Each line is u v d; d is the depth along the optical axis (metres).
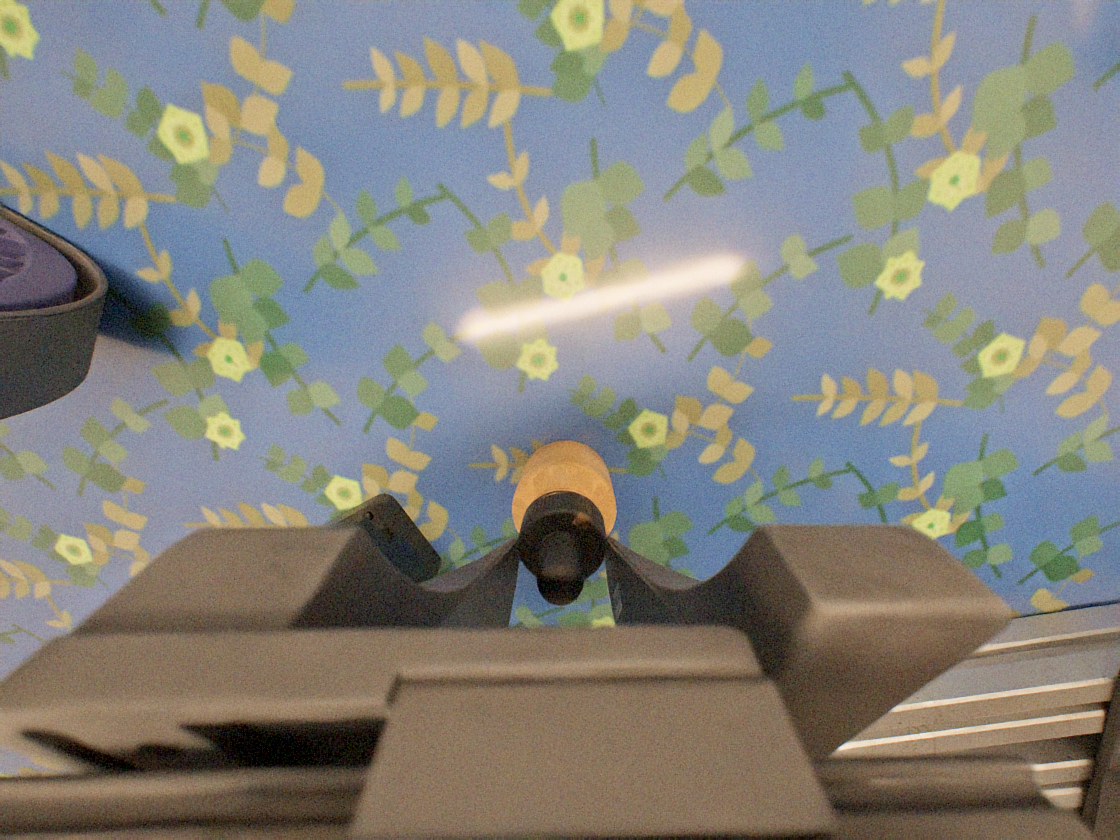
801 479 0.194
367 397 0.184
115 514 0.206
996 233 0.159
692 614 0.059
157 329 0.176
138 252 0.166
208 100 0.149
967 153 0.151
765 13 0.139
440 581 0.082
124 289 0.171
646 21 0.140
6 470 0.199
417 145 0.152
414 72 0.145
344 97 0.148
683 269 0.165
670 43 0.142
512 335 0.174
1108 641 0.201
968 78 0.144
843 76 0.144
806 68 0.143
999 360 0.175
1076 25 0.139
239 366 0.180
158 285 0.170
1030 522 0.200
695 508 0.200
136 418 0.189
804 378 0.178
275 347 0.178
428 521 0.204
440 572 0.214
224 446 0.193
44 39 0.144
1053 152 0.150
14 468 0.198
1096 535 0.201
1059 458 0.189
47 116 0.151
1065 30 0.139
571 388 0.181
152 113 0.151
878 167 0.153
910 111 0.147
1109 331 0.170
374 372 0.180
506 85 0.146
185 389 0.184
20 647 0.235
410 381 0.181
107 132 0.153
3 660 0.238
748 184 0.155
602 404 0.184
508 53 0.143
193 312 0.173
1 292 0.118
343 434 0.190
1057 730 0.189
